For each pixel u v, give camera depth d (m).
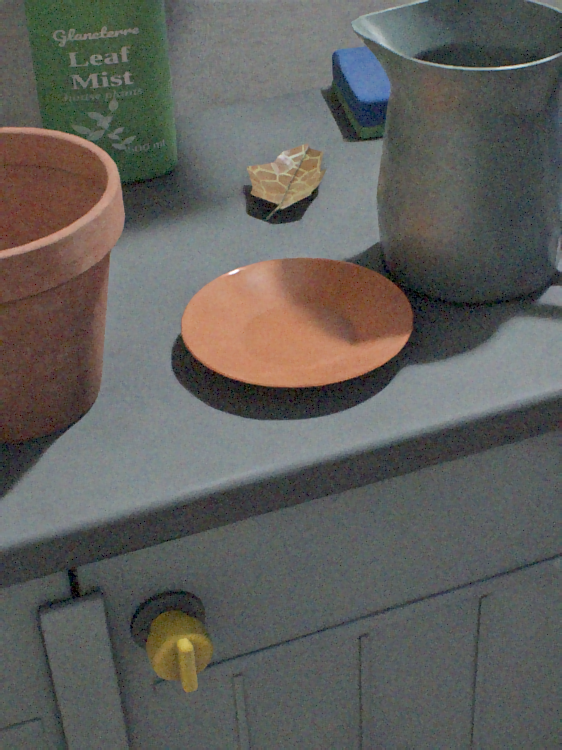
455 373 0.745
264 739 0.817
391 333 0.755
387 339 0.751
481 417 0.717
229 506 0.686
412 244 0.785
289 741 0.827
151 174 0.940
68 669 0.712
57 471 0.692
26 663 0.712
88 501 0.672
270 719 0.809
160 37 0.891
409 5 0.787
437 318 0.790
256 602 0.749
